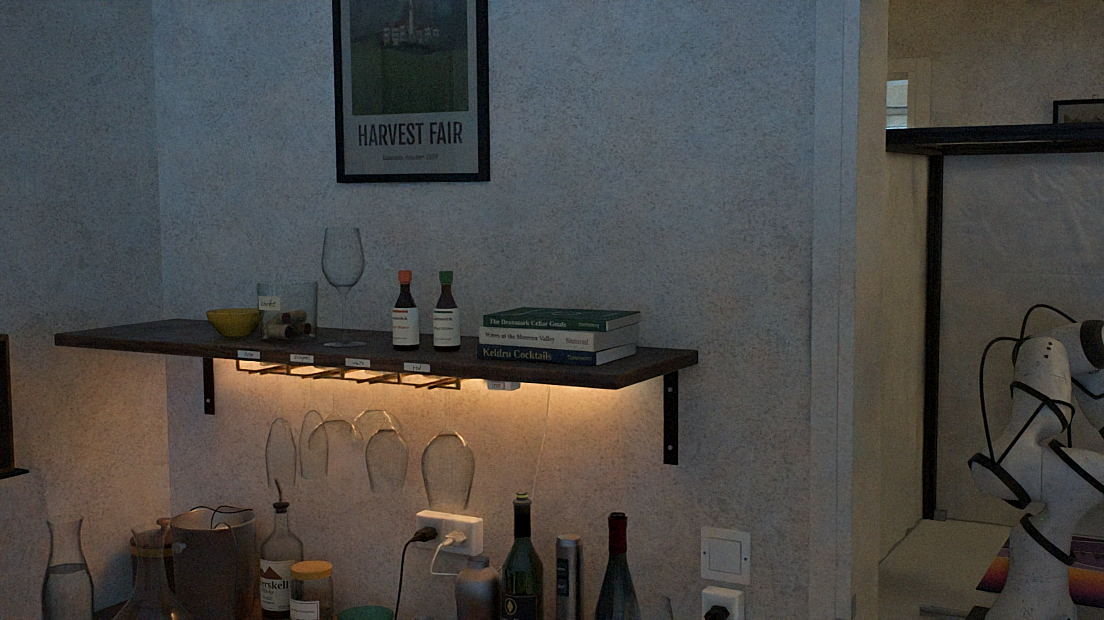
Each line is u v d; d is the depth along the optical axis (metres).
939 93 3.866
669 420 2.141
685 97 2.088
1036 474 2.446
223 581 2.458
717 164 2.070
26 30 2.388
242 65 2.546
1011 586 2.497
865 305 2.018
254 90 2.536
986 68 3.794
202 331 2.434
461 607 2.211
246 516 2.574
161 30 2.645
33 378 2.430
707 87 2.067
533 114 2.230
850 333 1.972
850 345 1.973
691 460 2.138
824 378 1.998
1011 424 2.527
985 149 3.366
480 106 2.261
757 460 2.080
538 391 2.273
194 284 2.661
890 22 3.919
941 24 3.846
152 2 2.650
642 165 2.136
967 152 3.382
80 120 2.503
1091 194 3.280
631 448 2.191
